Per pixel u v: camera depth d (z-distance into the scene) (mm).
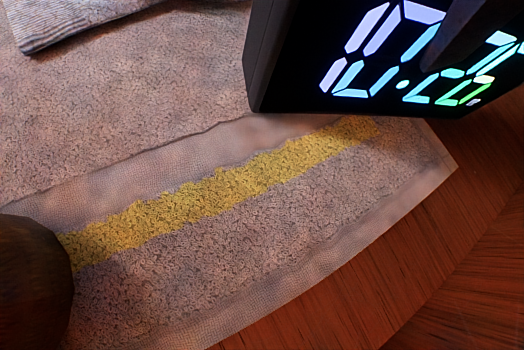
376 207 85
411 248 85
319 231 78
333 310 72
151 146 80
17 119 75
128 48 96
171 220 72
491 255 78
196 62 98
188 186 77
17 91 79
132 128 81
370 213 84
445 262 85
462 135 119
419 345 61
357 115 102
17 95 78
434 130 115
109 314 58
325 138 93
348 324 70
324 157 90
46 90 81
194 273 67
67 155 73
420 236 88
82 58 90
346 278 77
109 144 77
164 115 85
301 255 74
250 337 65
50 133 75
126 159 77
